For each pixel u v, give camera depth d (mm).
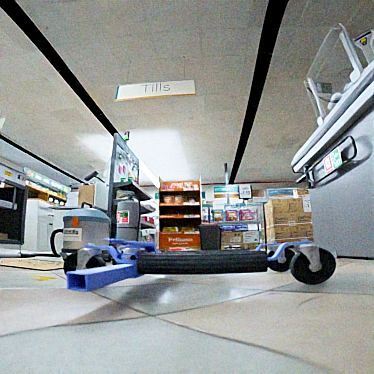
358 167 1113
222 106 4903
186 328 327
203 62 3525
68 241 1590
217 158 8020
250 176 10137
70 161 7957
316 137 1468
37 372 193
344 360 205
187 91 3169
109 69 3600
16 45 2850
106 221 1725
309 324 302
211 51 3253
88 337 271
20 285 576
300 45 2991
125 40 2953
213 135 6309
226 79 3979
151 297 567
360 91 906
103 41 2932
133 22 2629
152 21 2629
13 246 2782
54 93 4113
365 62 3229
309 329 282
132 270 651
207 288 696
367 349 224
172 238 3769
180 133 6192
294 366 196
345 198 1267
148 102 4716
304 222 4300
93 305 451
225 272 638
